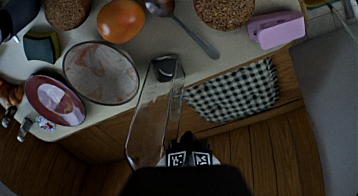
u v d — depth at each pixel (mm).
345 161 603
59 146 1351
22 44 435
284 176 732
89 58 436
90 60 439
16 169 995
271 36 319
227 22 306
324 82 891
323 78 907
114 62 438
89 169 1476
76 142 1294
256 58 410
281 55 723
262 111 913
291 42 373
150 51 426
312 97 890
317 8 961
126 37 344
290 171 730
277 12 332
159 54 429
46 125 641
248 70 755
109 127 1130
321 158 692
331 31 1033
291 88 820
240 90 818
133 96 429
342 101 766
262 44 327
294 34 319
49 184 1169
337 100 788
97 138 1223
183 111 980
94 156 1389
